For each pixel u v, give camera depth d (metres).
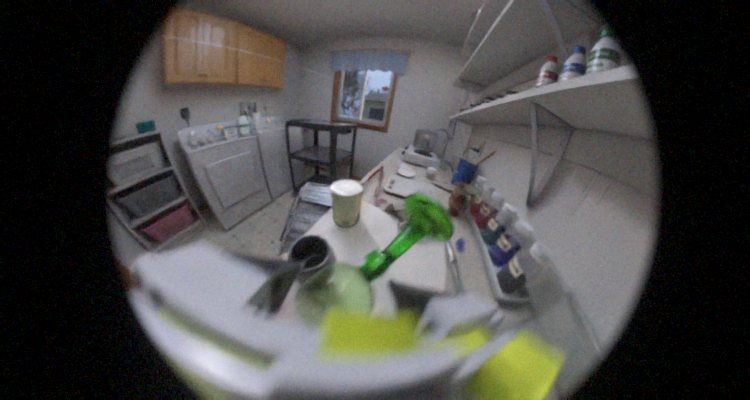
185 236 0.611
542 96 0.139
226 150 0.788
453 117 0.890
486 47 0.325
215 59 0.514
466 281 0.234
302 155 1.367
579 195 0.142
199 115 0.702
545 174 0.238
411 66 1.406
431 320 0.051
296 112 2.149
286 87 1.704
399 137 1.921
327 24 1.005
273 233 1.123
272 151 1.324
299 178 1.940
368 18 0.916
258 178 1.223
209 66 0.501
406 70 1.449
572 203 0.157
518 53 0.264
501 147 0.508
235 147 0.867
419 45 1.235
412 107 1.671
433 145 1.053
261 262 0.055
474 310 0.050
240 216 1.064
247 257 0.051
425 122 1.718
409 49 1.294
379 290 0.205
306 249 0.221
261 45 0.846
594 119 0.081
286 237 1.051
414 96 1.593
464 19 0.657
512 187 0.395
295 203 1.183
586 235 0.110
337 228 0.314
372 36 1.284
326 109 2.003
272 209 1.395
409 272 0.245
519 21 0.145
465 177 0.664
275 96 1.595
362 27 1.090
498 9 0.243
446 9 0.612
